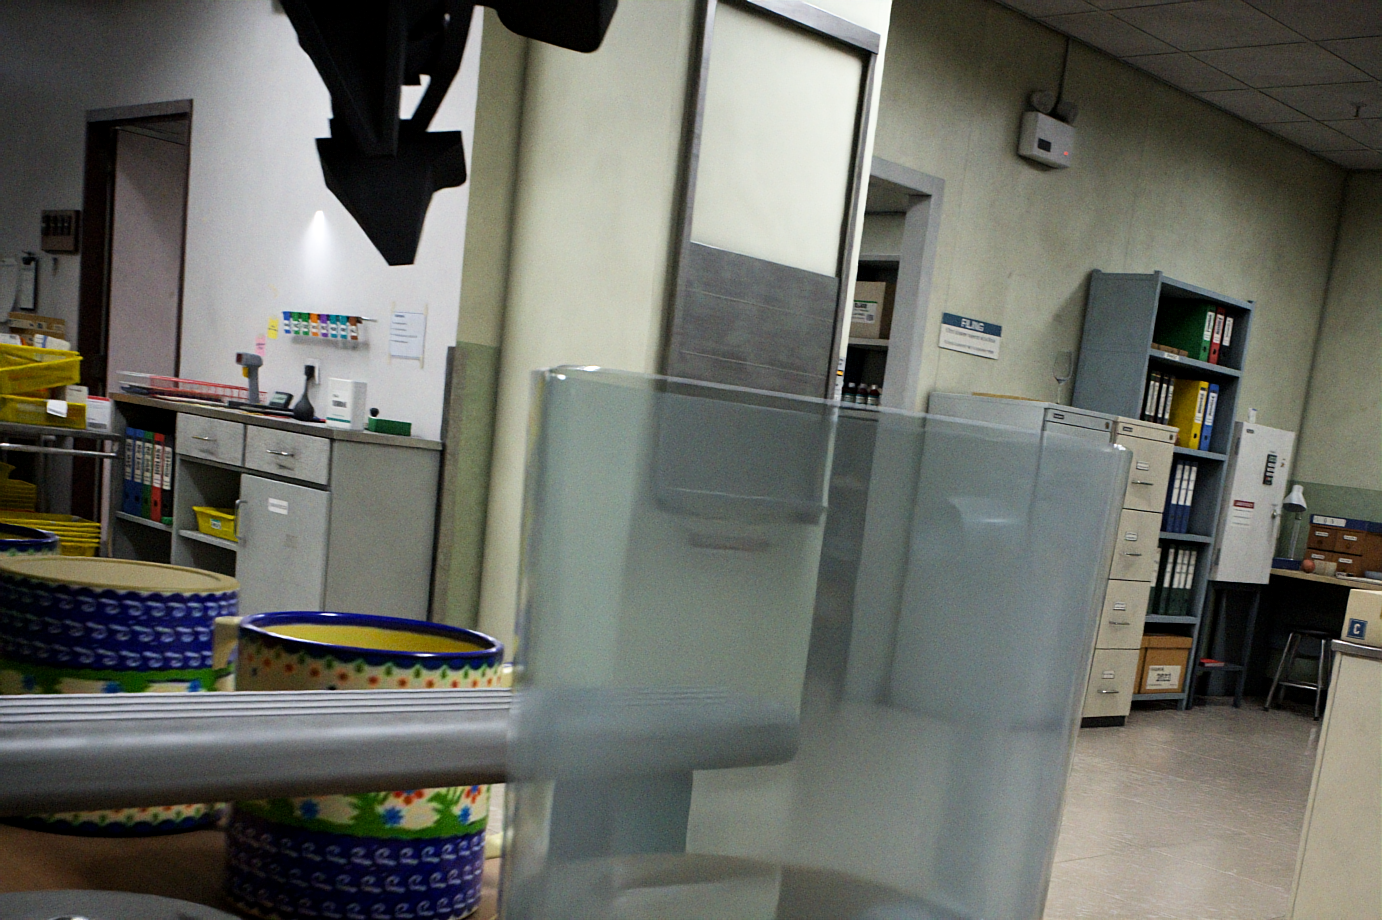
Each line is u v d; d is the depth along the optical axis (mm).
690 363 4840
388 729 393
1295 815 5660
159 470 5849
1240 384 7772
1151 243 7636
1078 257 7266
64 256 7163
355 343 5524
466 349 5142
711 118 4717
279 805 485
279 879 489
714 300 4851
